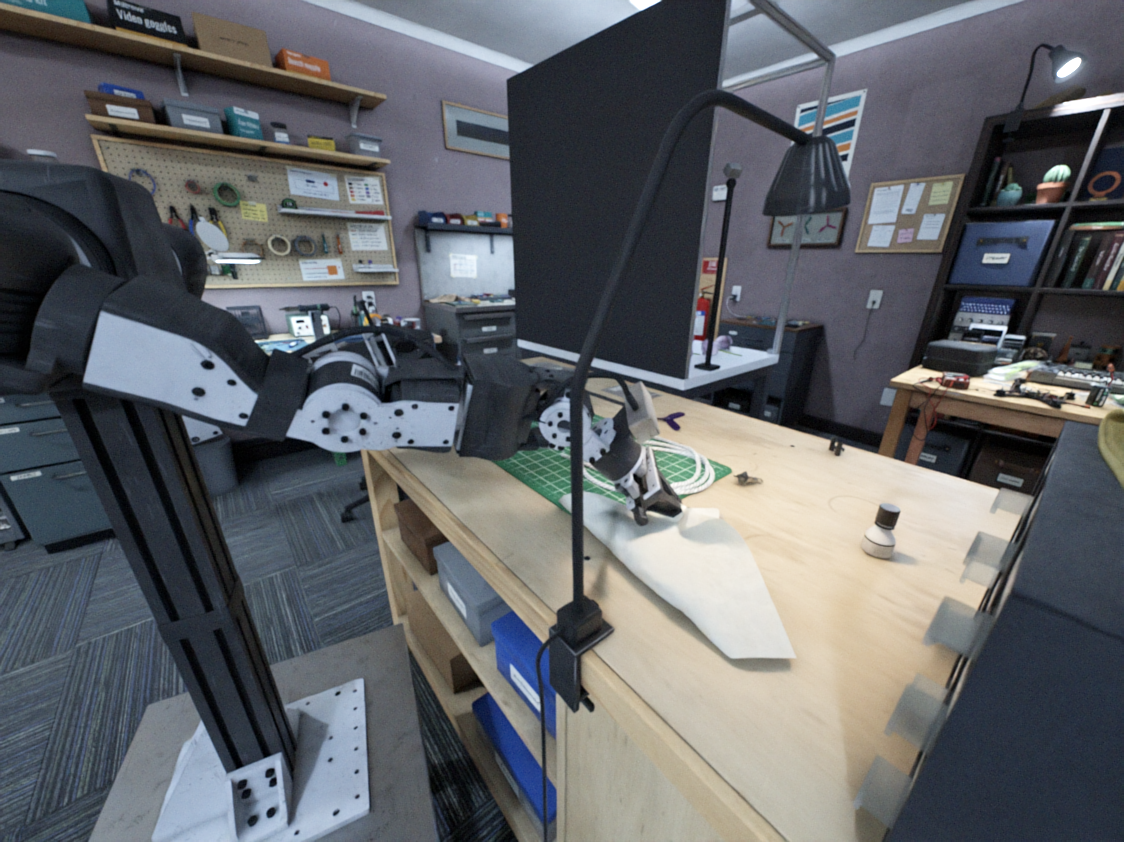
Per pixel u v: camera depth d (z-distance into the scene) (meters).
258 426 0.321
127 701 1.207
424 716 1.181
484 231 2.902
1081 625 0.148
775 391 3.036
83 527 1.794
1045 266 1.934
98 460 0.392
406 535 1.105
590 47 1.198
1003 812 0.178
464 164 2.910
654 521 0.540
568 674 0.384
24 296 0.245
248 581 1.658
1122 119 1.842
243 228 2.264
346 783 0.608
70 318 0.249
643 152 1.151
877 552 0.501
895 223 2.629
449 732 1.143
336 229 2.530
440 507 0.592
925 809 0.202
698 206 1.070
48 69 1.755
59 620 1.468
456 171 2.890
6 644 1.375
